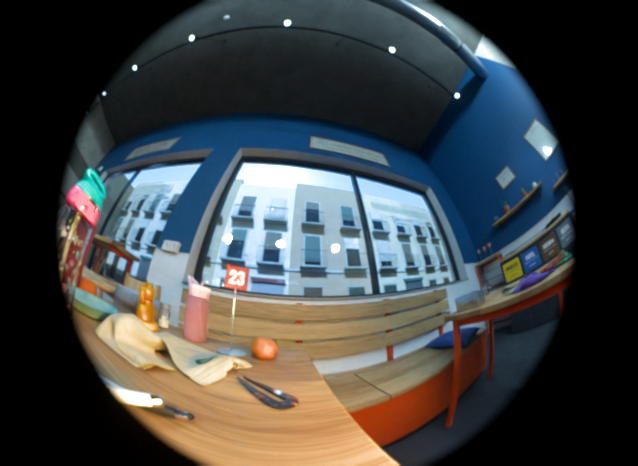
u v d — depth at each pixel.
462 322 0.418
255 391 0.108
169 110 1.616
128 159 1.141
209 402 0.061
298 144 1.818
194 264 0.934
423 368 0.471
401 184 2.108
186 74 1.104
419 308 0.970
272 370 0.195
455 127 1.770
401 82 1.667
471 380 0.322
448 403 0.262
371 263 1.296
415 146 2.938
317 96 2.151
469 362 0.405
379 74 1.625
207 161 1.369
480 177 1.493
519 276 0.623
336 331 0.796
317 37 1.072
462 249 1.548
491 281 1.236
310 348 0.717
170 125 1.853
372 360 0.759
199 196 1.121
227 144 1.593
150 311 0.197
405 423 0.238
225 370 0.140
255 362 0.224
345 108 2.363
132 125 1.302
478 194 1.584
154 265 0.727
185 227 0.951
